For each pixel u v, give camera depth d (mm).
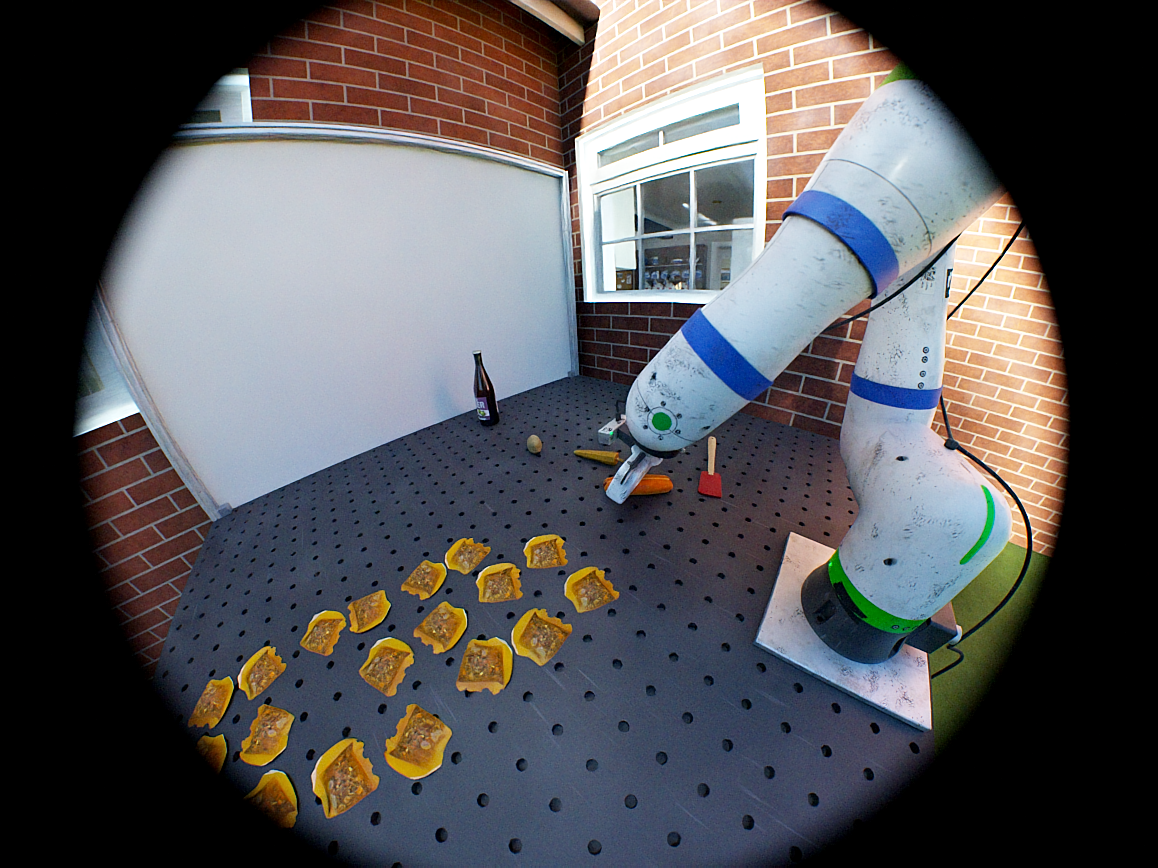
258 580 342
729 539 427
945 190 73
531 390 1217
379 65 482
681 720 208
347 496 584
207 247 342
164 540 451
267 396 545
